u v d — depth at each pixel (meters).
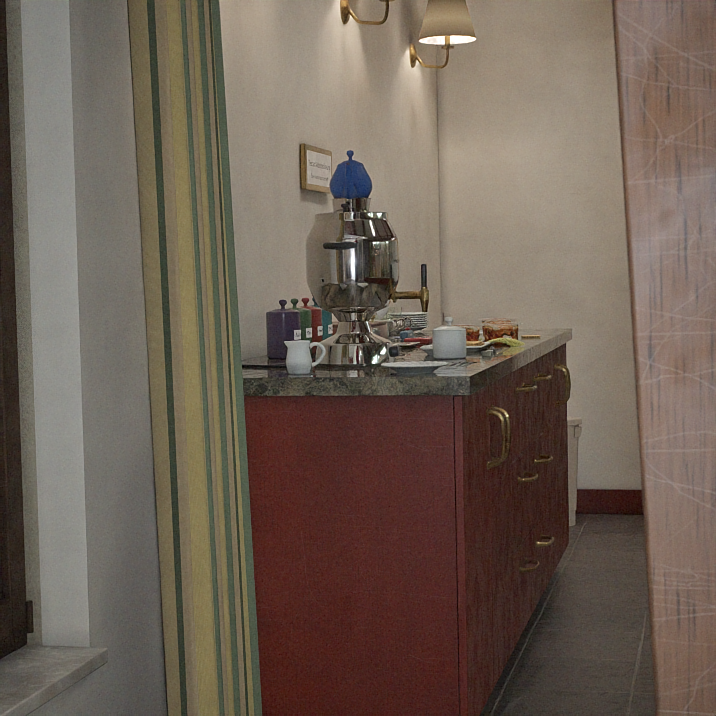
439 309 6.956
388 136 5.901
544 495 4.828
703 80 0.917
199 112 3.101
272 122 4.353
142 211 2.976
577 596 5.192
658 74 0.923
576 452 6.583
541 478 4.750
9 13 3.014
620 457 6.869
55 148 3.009
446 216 6.981
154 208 2.955
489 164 6.923
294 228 4.570
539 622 4.826
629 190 0.934
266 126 4.294
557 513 5.215
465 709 3.323
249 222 4.129
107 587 3.147
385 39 5.864
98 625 3.099
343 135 5.185
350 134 5.285
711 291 0.929
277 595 3.402
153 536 3.406
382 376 3.307
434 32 6.235
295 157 4.589
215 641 3.080
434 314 6.831
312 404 3.358
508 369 3.866
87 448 3.053
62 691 2.830
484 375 3.465
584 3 6.787
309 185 4.671
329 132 4.997
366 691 3.369
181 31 3.019
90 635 3.059
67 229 3.013
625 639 4.584
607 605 5.045
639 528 6.495
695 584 0.949
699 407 0.938
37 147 3.017
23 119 3.020
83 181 3.046
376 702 3.365
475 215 6.951
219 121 3.241
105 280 3.151
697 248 0.928
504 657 3.894
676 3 0.916
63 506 3.050
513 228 6.916
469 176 6.947
